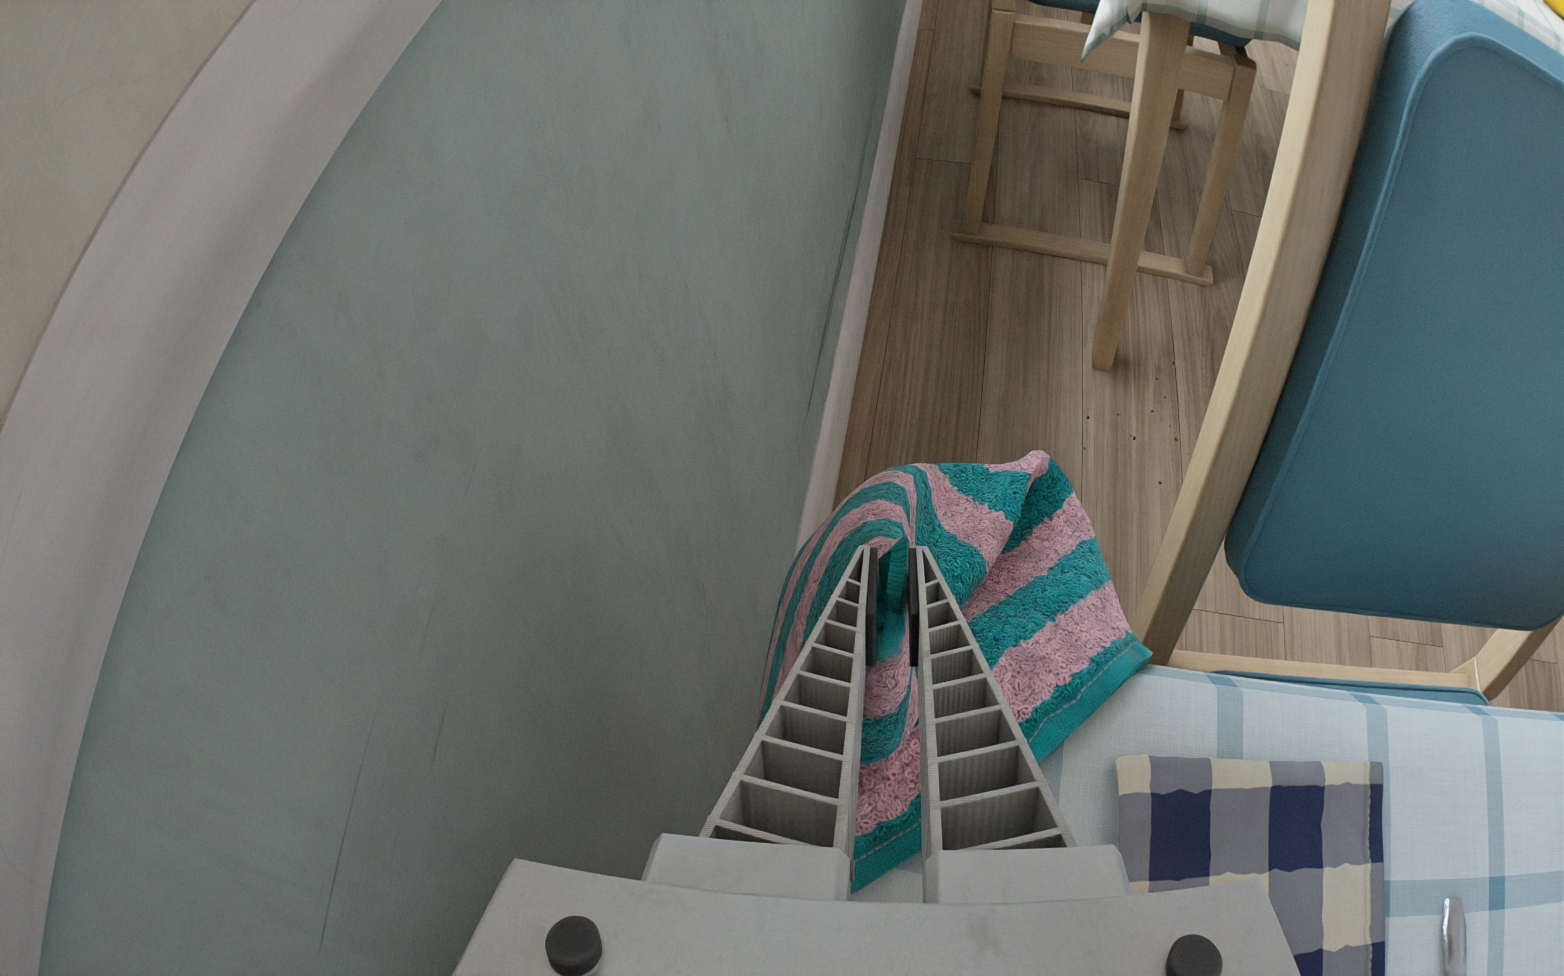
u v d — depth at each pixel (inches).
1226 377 15.14
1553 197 7.53
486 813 14.36
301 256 8.46
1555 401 9.73
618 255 17.95
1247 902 2.57
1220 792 8.97
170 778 6.66
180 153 5.79
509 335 13.92
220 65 6.11
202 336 6.61
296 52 7.01
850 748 4.60
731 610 30.12
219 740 7.57
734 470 28.80
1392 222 9.84
